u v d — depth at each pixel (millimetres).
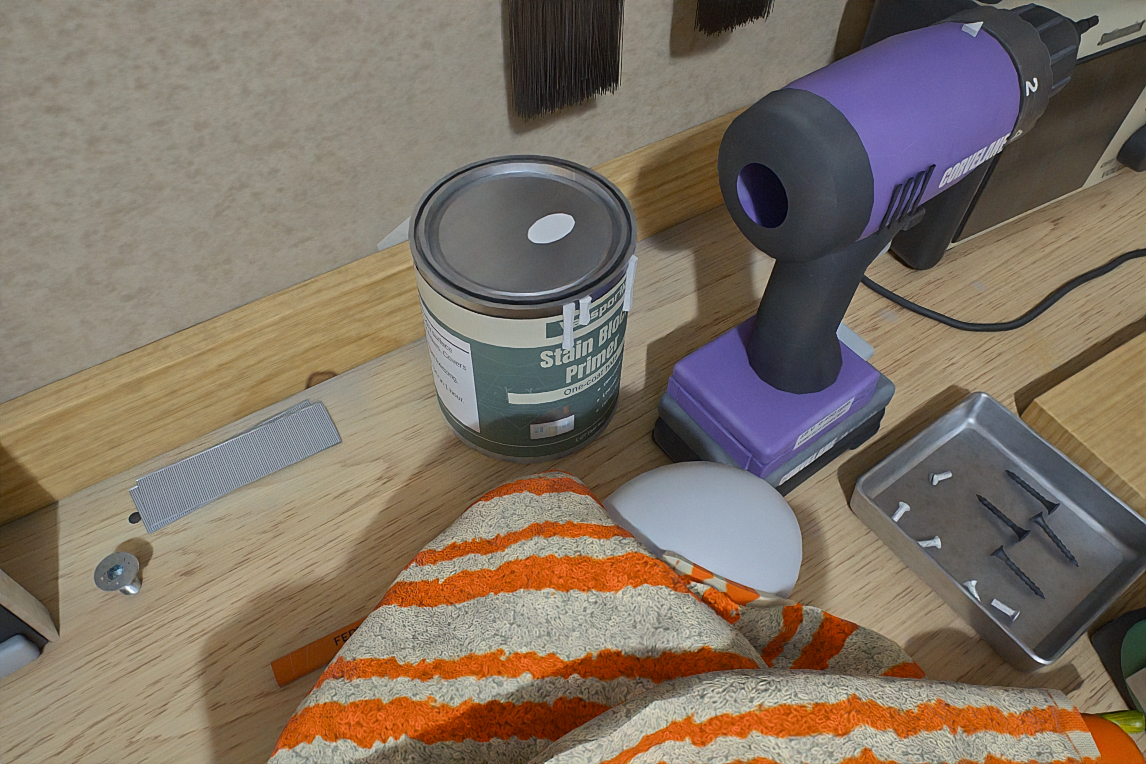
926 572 407
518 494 270
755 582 252
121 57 319
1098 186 616
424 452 457
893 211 285
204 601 401
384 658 237
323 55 366
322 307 443
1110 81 481
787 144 266
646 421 473
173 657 384
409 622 245
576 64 365
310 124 386
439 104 419
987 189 502
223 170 377
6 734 360
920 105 276
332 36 362
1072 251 570
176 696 373
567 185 411
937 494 445
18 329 373
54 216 347
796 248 284
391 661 236
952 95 282
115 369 406
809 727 187
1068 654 394
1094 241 577
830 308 351
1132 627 366
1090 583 415
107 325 398
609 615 226
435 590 253
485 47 411
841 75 278
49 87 312
